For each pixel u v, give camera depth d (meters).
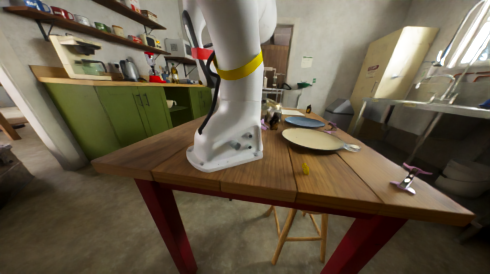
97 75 1.138
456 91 1.390
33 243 0.726
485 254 0.835
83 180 1.203
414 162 1.554
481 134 1.201
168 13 2.222
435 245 0.873
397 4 2.043
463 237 0.871
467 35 1.360
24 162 1.374
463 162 1.105
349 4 2.116
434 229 0.983
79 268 0.648
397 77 1.816
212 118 0.308
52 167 1.335
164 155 0.318
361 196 0.234
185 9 0.420
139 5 1.752
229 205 1.069
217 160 0.291
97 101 1.075
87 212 0.923
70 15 1.176
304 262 0.745
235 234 0.862
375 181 0.278
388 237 0.316
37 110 1.058
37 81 1.048
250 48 0.240
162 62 2.225
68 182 1.166
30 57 1.003
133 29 1.717
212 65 0.539
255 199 0.342
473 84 1.271
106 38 1.418
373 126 2.219
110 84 1.098
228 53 0.242
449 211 0.214
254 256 0.756
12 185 1.003
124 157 0.298
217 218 0.957
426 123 1.181
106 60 1.479
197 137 0.294
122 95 1.220
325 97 2.771
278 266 0.720
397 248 0.843
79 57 1.110
